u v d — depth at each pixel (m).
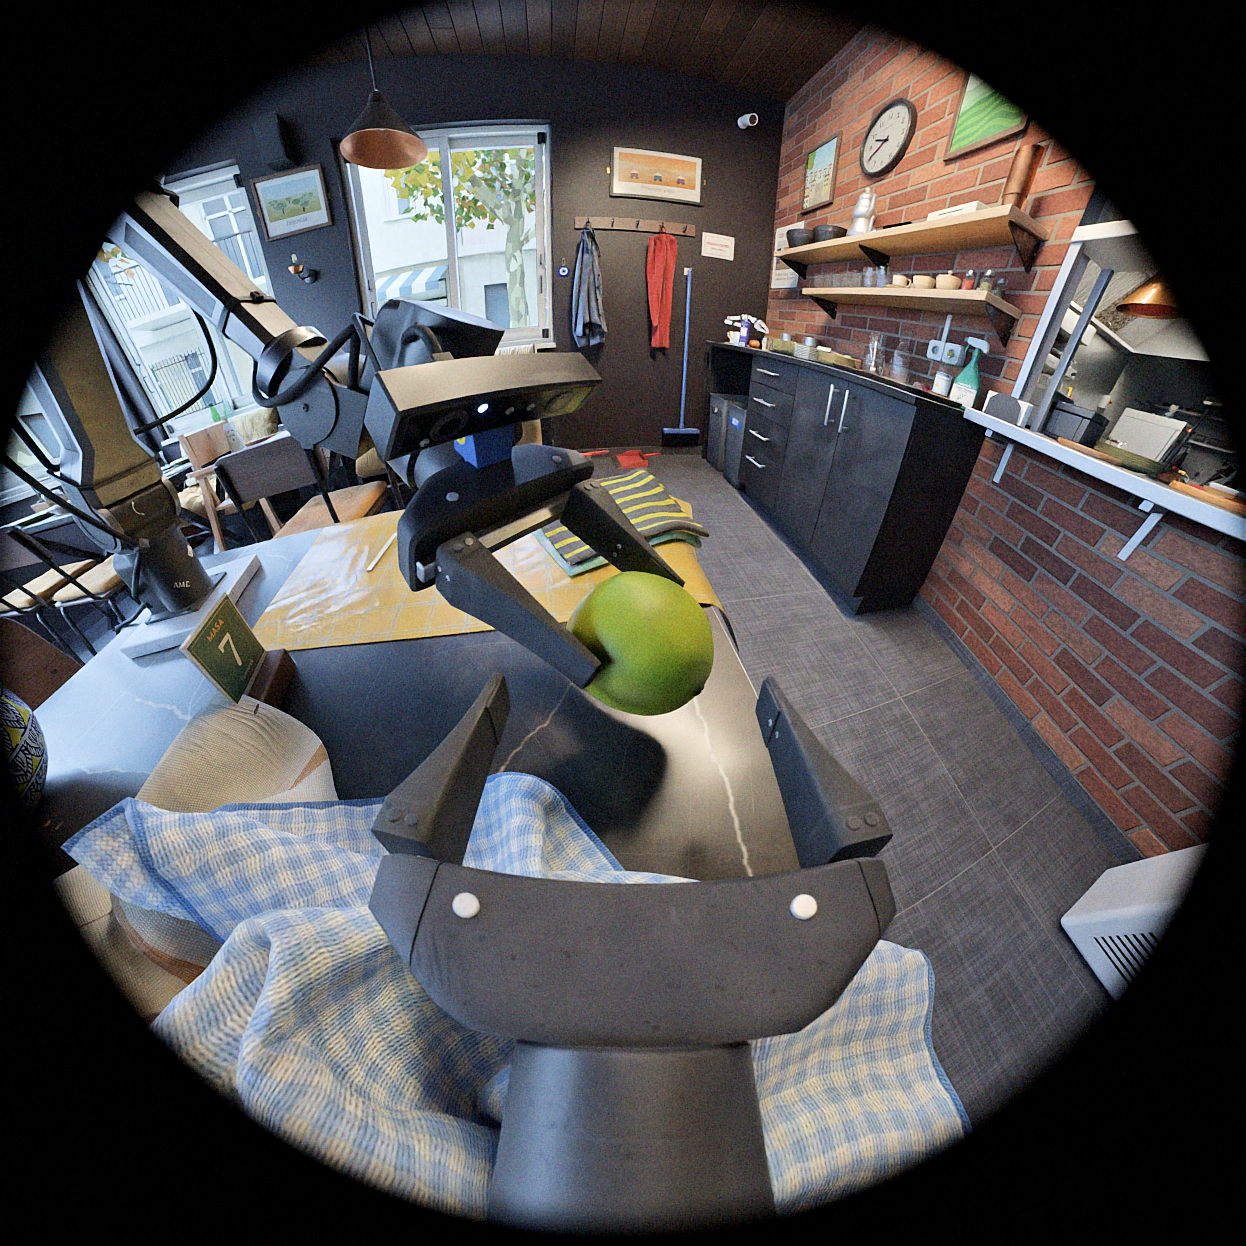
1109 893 0.413
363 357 0.192
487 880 0.065
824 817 0.088
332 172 1.068
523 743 0.215
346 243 1.340
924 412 0.865
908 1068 0.072
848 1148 0.052
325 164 1.032
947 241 0.744
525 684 0.249
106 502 0.172
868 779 0.880
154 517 0.220
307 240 1.253
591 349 2.184
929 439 0.930
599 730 0.224
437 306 0.165
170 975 0.072
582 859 0.160
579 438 2.591
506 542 0.208
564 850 0.163
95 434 0.148
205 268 0.107
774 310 2.031
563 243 1.671
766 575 1.615
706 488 2.306
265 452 0.702
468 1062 0.076
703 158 1.364
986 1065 0.315
